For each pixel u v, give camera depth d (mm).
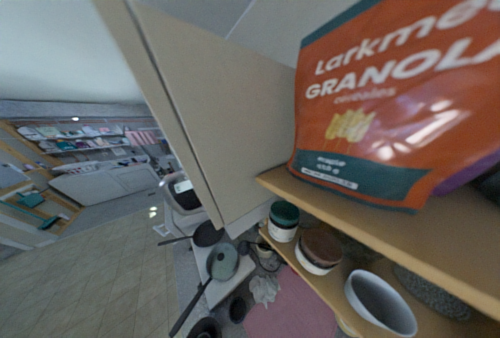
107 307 960
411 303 184
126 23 69
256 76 133
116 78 627
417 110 72
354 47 90
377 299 185
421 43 67
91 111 1111
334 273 224
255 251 696
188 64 93
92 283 1116
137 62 78
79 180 2028
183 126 111
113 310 942
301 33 222
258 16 269
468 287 62
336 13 179
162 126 100
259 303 494
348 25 93
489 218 100
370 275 187
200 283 534
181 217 782
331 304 187
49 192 1809
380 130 87
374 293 189
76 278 1161
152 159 3183
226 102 125
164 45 81
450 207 114
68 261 1318
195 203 810
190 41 88
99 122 2316
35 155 1962
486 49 54
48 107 970
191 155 127
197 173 141
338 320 429
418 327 163
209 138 130
